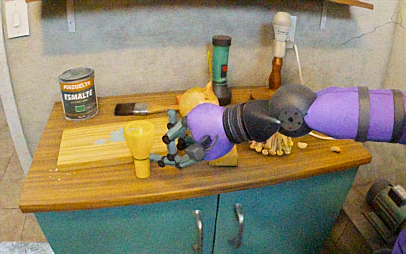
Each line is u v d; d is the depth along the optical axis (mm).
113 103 855
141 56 869
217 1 839
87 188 534
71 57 806
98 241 595
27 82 799
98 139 652
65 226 550
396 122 311
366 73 1136
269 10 893
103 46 820
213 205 621
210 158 462
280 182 611
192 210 613
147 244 638
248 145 693
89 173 574
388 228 980
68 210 505
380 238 966
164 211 594
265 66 997
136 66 881
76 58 813
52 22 734
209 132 437
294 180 622
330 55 1042
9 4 653
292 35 950
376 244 942
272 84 868
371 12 985
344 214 1127
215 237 685
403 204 923
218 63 815
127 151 619
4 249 1217
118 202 525
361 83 1156
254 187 596
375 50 1086
